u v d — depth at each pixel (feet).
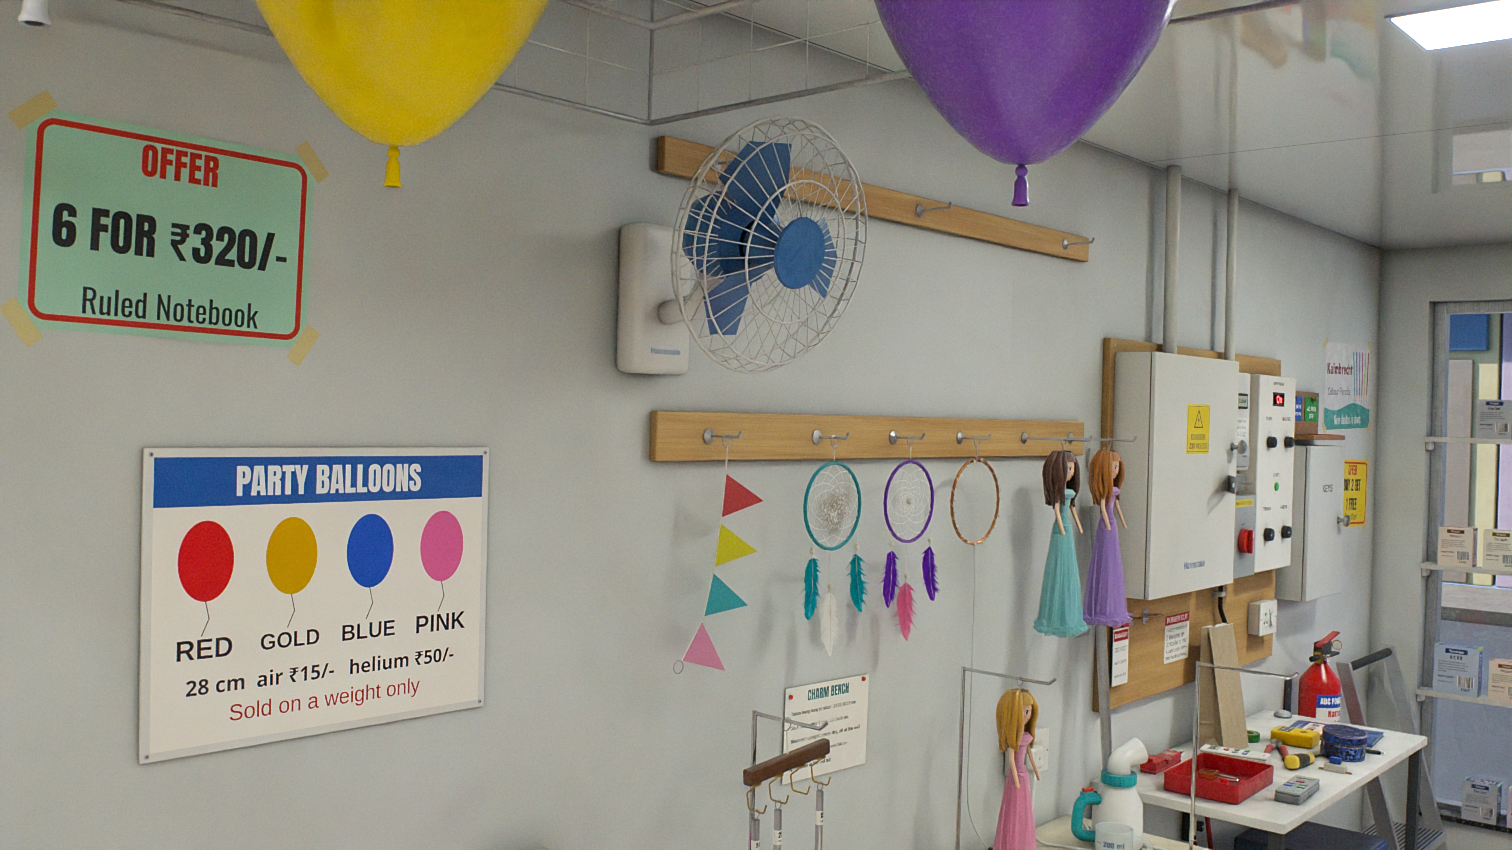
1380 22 5.908
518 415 5.310
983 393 7.871
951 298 7.595
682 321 5.760
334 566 4.688
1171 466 8.996
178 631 4.267
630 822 5.815
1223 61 6.661
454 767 5.113
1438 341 13.300
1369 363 13.271
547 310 5.408
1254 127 8.121
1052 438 7.983
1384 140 8.345
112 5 4.077
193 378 4.309
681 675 6.033
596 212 5.592
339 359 4.708
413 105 3.212
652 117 5.819
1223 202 10.452
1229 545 9.781
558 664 5.492
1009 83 3.166
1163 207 9.639
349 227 4.725
